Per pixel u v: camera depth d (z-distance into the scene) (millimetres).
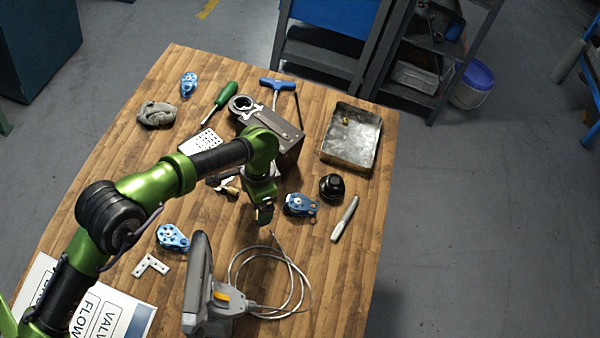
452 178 2227
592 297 1880
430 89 2343
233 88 1101
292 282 825
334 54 2383
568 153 2616
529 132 2642
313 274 852
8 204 1623
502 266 1927
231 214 903
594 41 4254
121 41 2428
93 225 422
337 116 1138
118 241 440
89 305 709
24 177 1730
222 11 2781
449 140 2407
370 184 1021
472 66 2548
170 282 782
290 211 927
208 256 589
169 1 2771
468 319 1720
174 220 867
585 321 1774
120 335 689
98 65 2267
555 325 1744
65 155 1858
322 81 2500
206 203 907
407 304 1730
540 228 2128
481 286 1838
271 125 925
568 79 3321
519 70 3136
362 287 852
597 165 2627
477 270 1891
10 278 1421
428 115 2503
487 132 2531
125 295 741
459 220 2060
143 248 813
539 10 4239
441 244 1952
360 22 2084
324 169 1023
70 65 2231
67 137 1923
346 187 1002
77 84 2149
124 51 2375
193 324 502
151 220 462
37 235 1578
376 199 997
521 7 4094
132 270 779
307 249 885
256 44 2609
